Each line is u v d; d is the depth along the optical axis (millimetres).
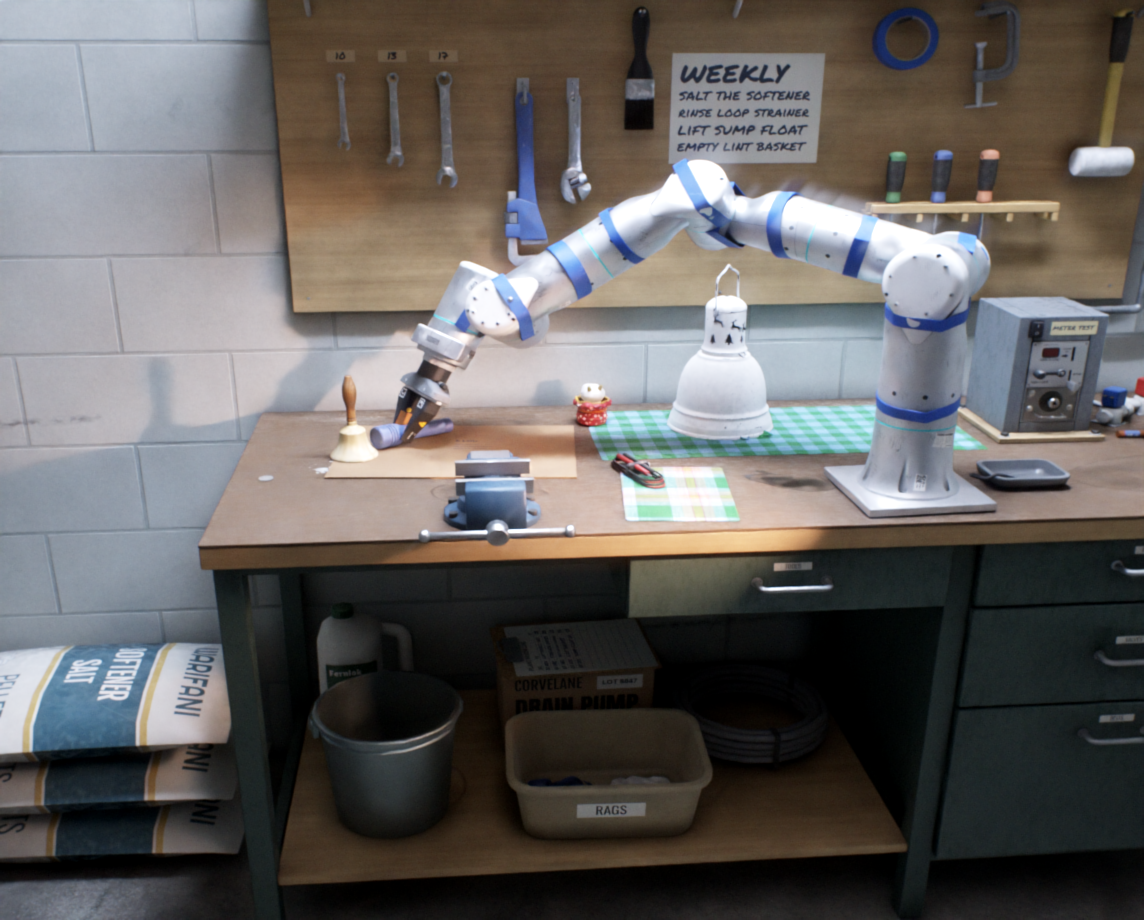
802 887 2307
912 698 2227
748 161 2287
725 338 2228
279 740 2727
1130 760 2101
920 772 2095
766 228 1956
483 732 2514
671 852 2139
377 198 2257
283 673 2660
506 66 2184
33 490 2445
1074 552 1927
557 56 2185
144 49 2141
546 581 2625
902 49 2231
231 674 1904
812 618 2718
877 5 2197
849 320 2449
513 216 2234
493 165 2251
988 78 2220
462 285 2134
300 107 2182
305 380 2403
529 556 1825
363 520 1866
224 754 2376
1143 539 1928
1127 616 1983
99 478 2447
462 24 2150
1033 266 2416
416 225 2282
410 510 1907
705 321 2256
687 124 2251
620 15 2167
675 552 1843
